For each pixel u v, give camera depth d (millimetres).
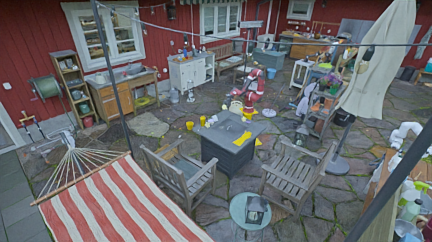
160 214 1724
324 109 3814
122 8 4086
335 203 2713
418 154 669
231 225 2460
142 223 1661
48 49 3460
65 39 3576
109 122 4364
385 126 4300
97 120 4227
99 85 3766
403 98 5457
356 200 2758
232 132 2979
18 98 3395
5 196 2767
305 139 3910
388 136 4000
